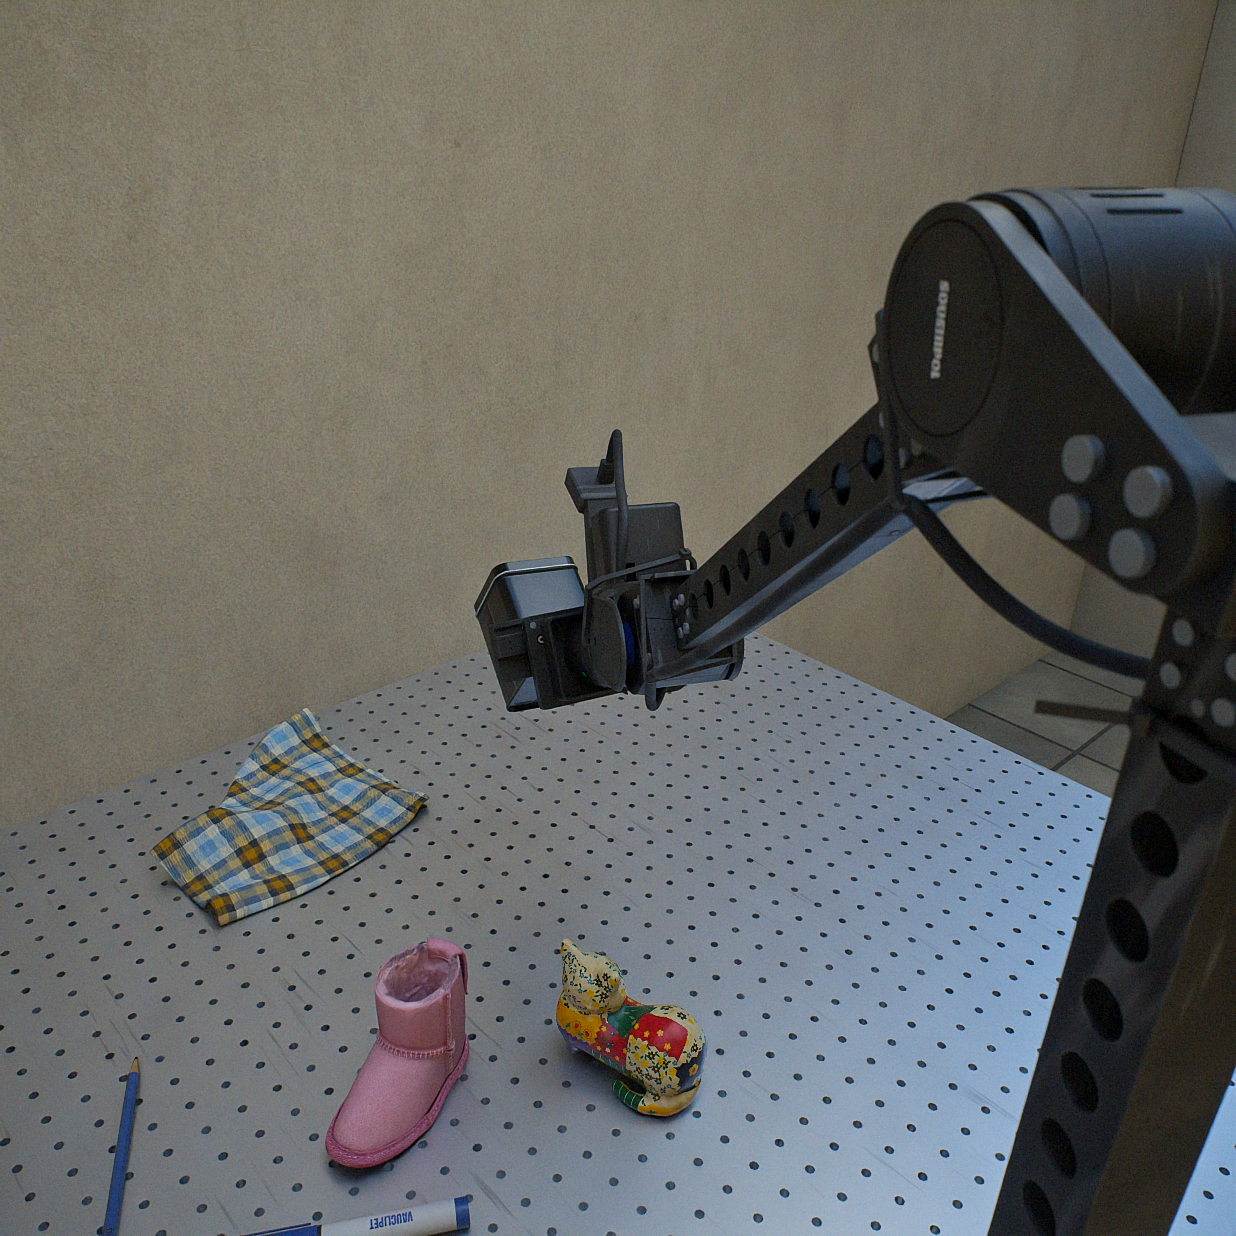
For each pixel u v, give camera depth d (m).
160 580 1.192
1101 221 0.256
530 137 1.318
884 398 0.320
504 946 0.873
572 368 1.490
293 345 1.203
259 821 0.960
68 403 1.065
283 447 1.237
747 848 0.989
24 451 1.053
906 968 0.861
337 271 1.208
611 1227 0.663
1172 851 0.284
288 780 1.039
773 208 1.652
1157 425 0.212
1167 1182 0.300
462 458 1.415
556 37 1.294
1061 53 2.040
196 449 1.169
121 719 1.218
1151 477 0.209
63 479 1.087
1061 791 1.079
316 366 1.231
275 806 0.995
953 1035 0.802
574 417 1.524
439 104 1.222
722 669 0.634
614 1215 0.670
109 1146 0.705
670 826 1.016
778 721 1.184
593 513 0.781
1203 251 0.259
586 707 1.201
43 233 1.000
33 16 0.938
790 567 0.450
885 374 0.308
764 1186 0.690
